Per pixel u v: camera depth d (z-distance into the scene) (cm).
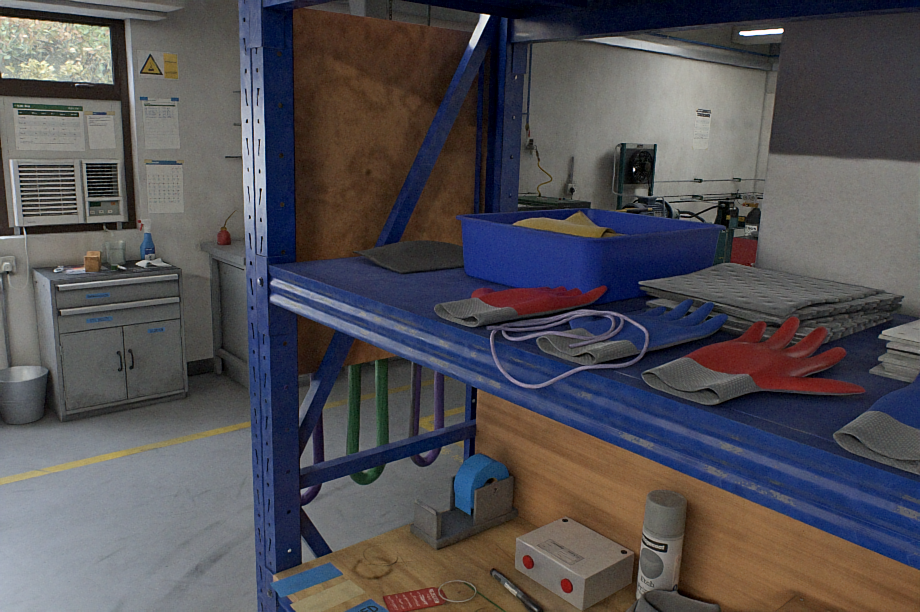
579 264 96.2
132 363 426.9
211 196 485.6
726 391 62.0
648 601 113.4
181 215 475.4
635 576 131.3
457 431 156.4
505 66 142.2
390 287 104.5
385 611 121.0
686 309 87.3
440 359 87.8
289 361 124.3
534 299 91.0
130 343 428.3
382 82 134.3
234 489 346.6
